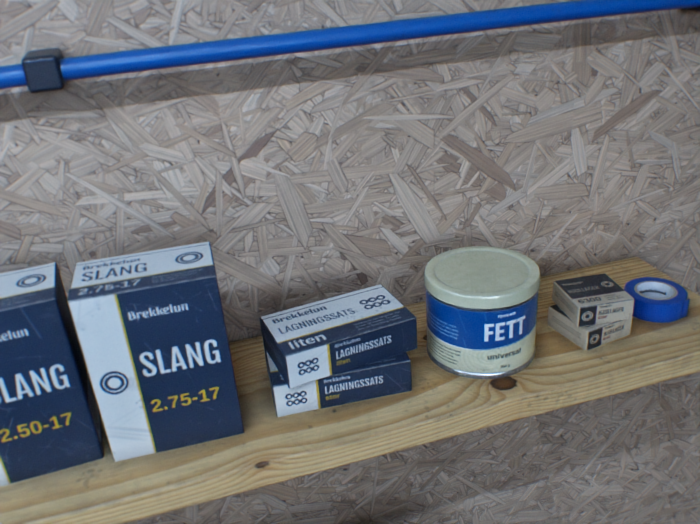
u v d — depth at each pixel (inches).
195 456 19.91
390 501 31.26
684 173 28.22
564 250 28.10
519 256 23.08
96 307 17.75
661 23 25.02
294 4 21.10
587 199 27.36
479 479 32.34
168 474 19.33
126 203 22.16
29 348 17.96
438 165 24.82
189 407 19.75
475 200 25.89
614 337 23.62
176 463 19.71
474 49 23.38
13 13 19.03
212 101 21.60
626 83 25.65
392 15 22.10
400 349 21.62
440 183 25.15
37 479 19.49
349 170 23.90
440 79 23.47
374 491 30.71
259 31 21.13
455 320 21.61
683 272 30.54
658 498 37.02
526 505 34.09
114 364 18.57
